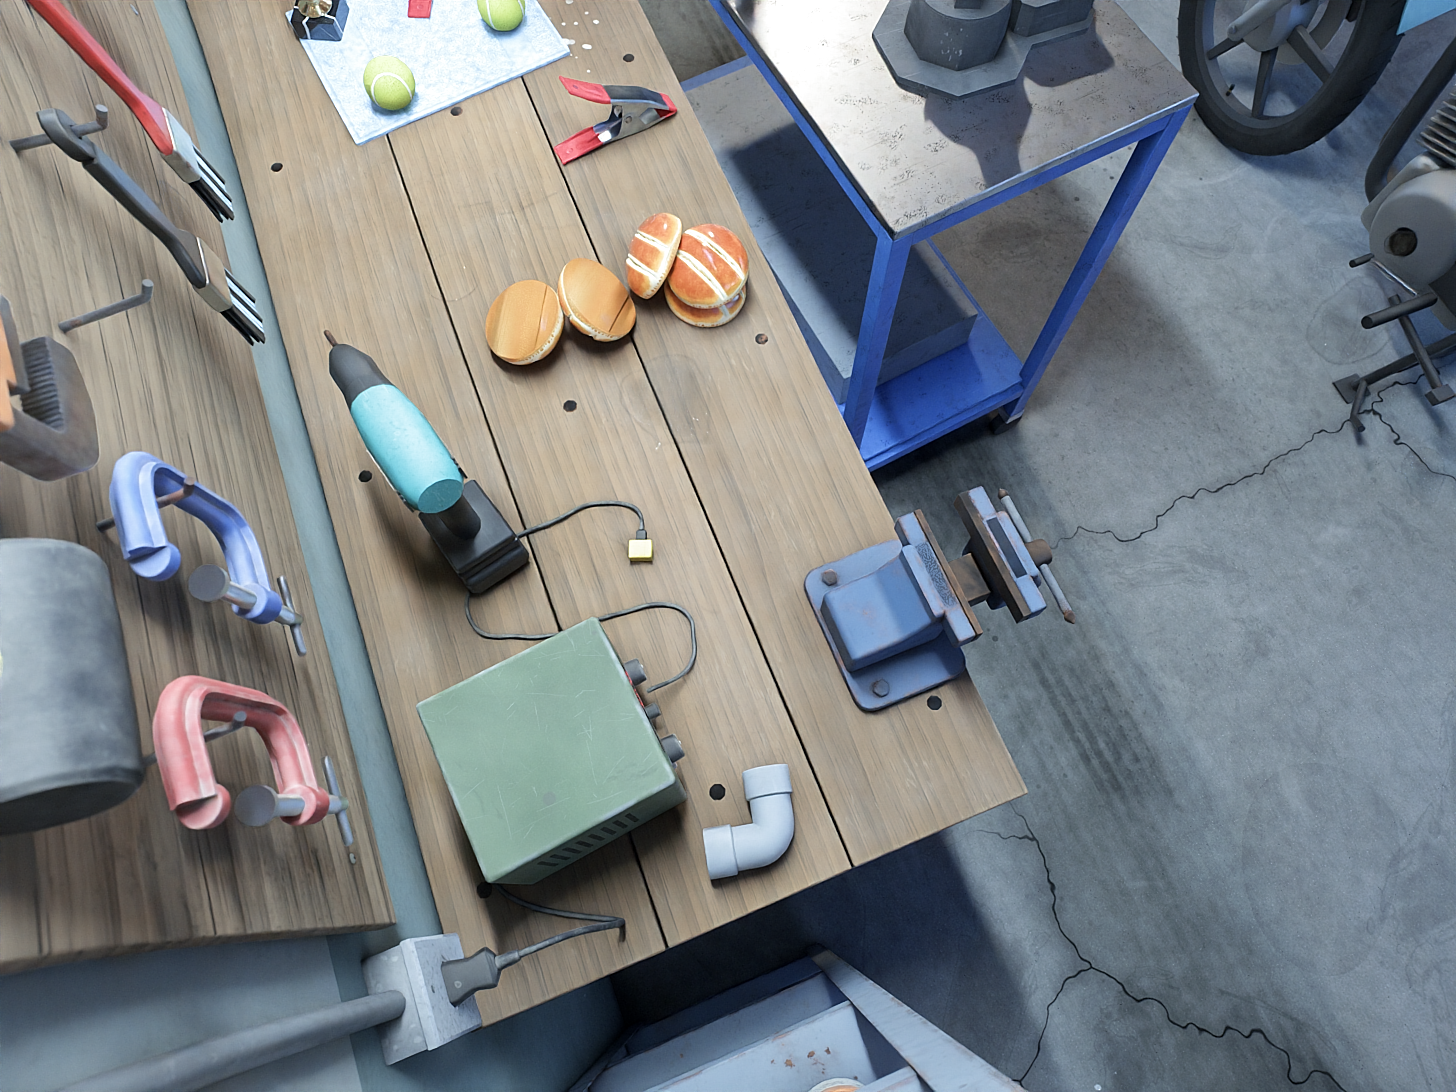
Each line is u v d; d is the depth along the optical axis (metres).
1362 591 1.955
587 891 0.918
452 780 0.789
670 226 1.076
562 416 1.098
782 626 1.007
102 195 0.690
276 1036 0.512
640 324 1.140
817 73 1.224
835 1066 0.882
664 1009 1.699
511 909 0.913
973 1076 0.479
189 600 0.584
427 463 0.818
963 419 1.870
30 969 0.376
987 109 1.201
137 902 0.426
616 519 1.053
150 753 0.479
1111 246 1.490
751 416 1.095
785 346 1.127
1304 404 2.106
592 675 0.818
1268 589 1.958
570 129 1.243
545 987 0.890
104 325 0.610
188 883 0.469
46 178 0.619
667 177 1.214
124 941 0.409
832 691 0.983
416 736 0.971
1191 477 2.047
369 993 0.706
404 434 0.831
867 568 1.014
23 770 0.318
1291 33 2.074
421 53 1.285
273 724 0.558
